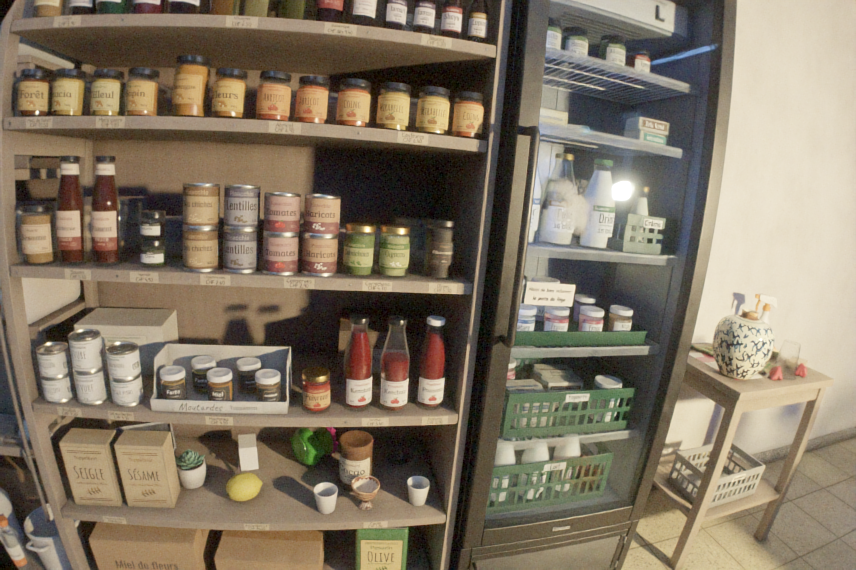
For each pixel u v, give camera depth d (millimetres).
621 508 1212
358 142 930
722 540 1515
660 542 1526
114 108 756
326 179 1226
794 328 1882
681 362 1123
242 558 1081
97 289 1136
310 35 801
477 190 974
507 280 949
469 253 1032
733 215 1628
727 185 1589
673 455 1733
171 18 713
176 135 919
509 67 911
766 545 1463
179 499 1023
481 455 1041
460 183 1130
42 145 822
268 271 885
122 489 971
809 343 1943
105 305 1153
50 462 861
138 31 732
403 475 1271
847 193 1787
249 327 1271
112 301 1156
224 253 871
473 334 1007
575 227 966
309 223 891
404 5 832
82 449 886
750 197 1631
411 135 873
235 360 1052
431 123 879
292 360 1253
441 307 1280
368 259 933
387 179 1265
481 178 949
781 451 2089
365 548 1152
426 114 876
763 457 2052
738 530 1566
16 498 1053
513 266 944
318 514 1066
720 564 1389
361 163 1237
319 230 891
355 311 1276
